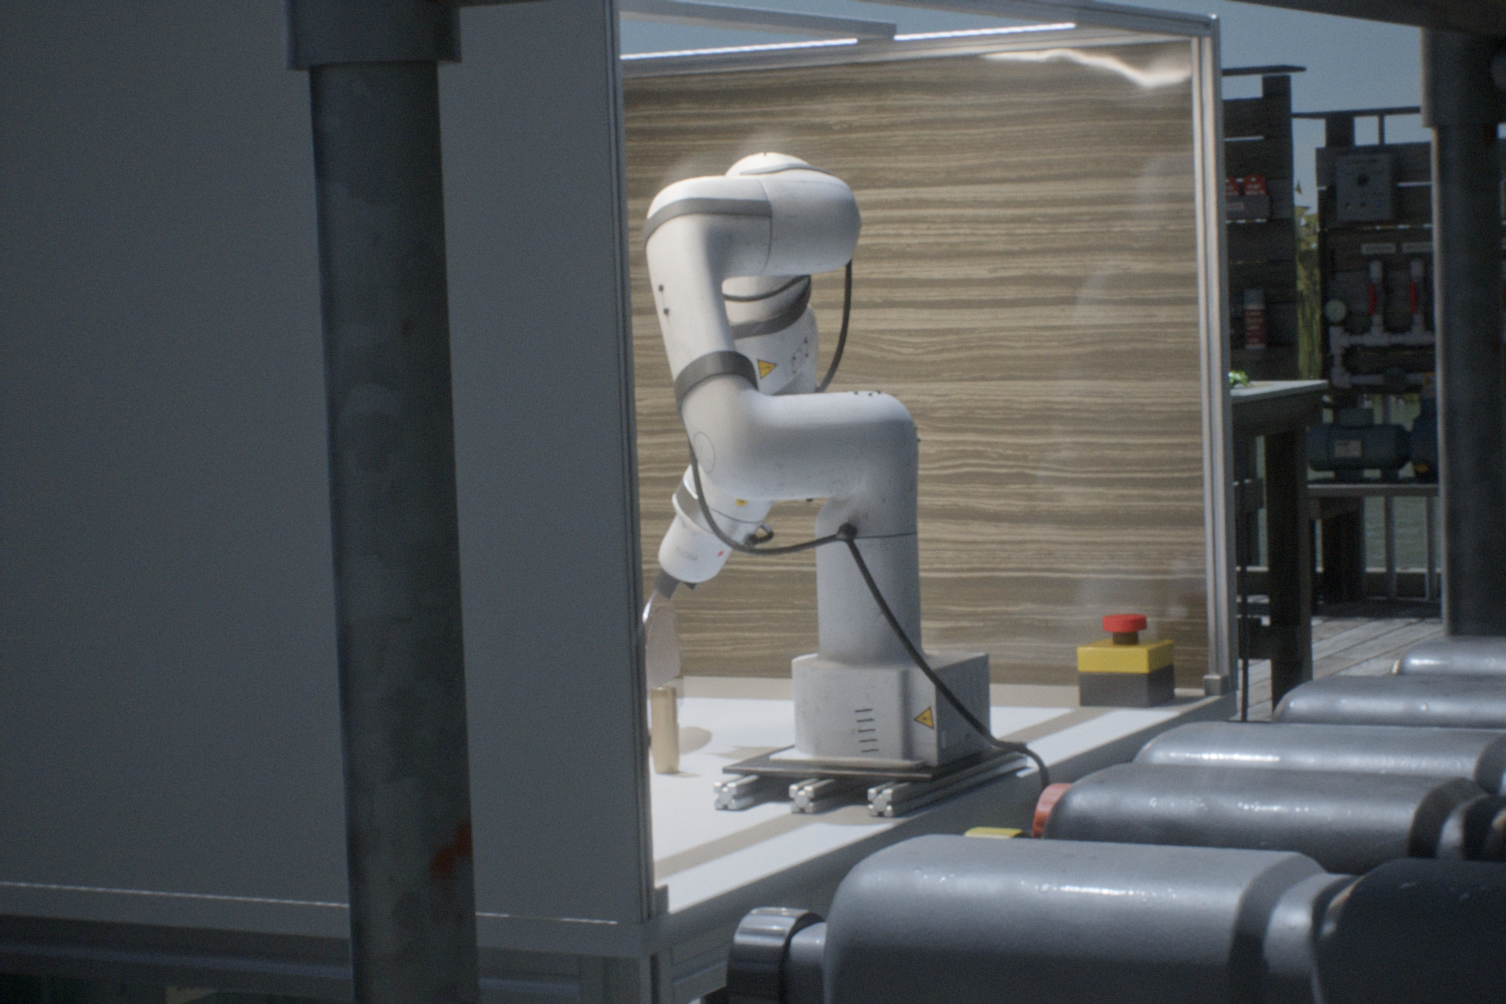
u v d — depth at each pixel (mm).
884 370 3306
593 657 2162
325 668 2257
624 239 2149
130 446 2317
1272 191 11606
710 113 3371
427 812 844
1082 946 1047
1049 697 3168
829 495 2637
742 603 3399
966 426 3271
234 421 2275
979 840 1121
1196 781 1229
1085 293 3204
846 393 2644
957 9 2615
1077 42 3166
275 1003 3413
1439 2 1375
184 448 2296
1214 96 3113
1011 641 3268
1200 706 3079
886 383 3307
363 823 845
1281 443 8717
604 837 2169
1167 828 1208
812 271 2732
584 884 2179
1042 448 3237
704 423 2604
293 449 2255
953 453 3280
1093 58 3181
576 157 2138
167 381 2298
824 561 2644
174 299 2290
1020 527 3254
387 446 835
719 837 2474
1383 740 1310
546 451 2166
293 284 2244
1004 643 3272
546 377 2161
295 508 2258
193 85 2268
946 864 1089
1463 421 1680
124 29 2290
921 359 3287
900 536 2632
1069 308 3213
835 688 2617
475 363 2185
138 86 2289
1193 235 3150
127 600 2328
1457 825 1171
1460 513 1685
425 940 845
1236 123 11646
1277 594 8755
